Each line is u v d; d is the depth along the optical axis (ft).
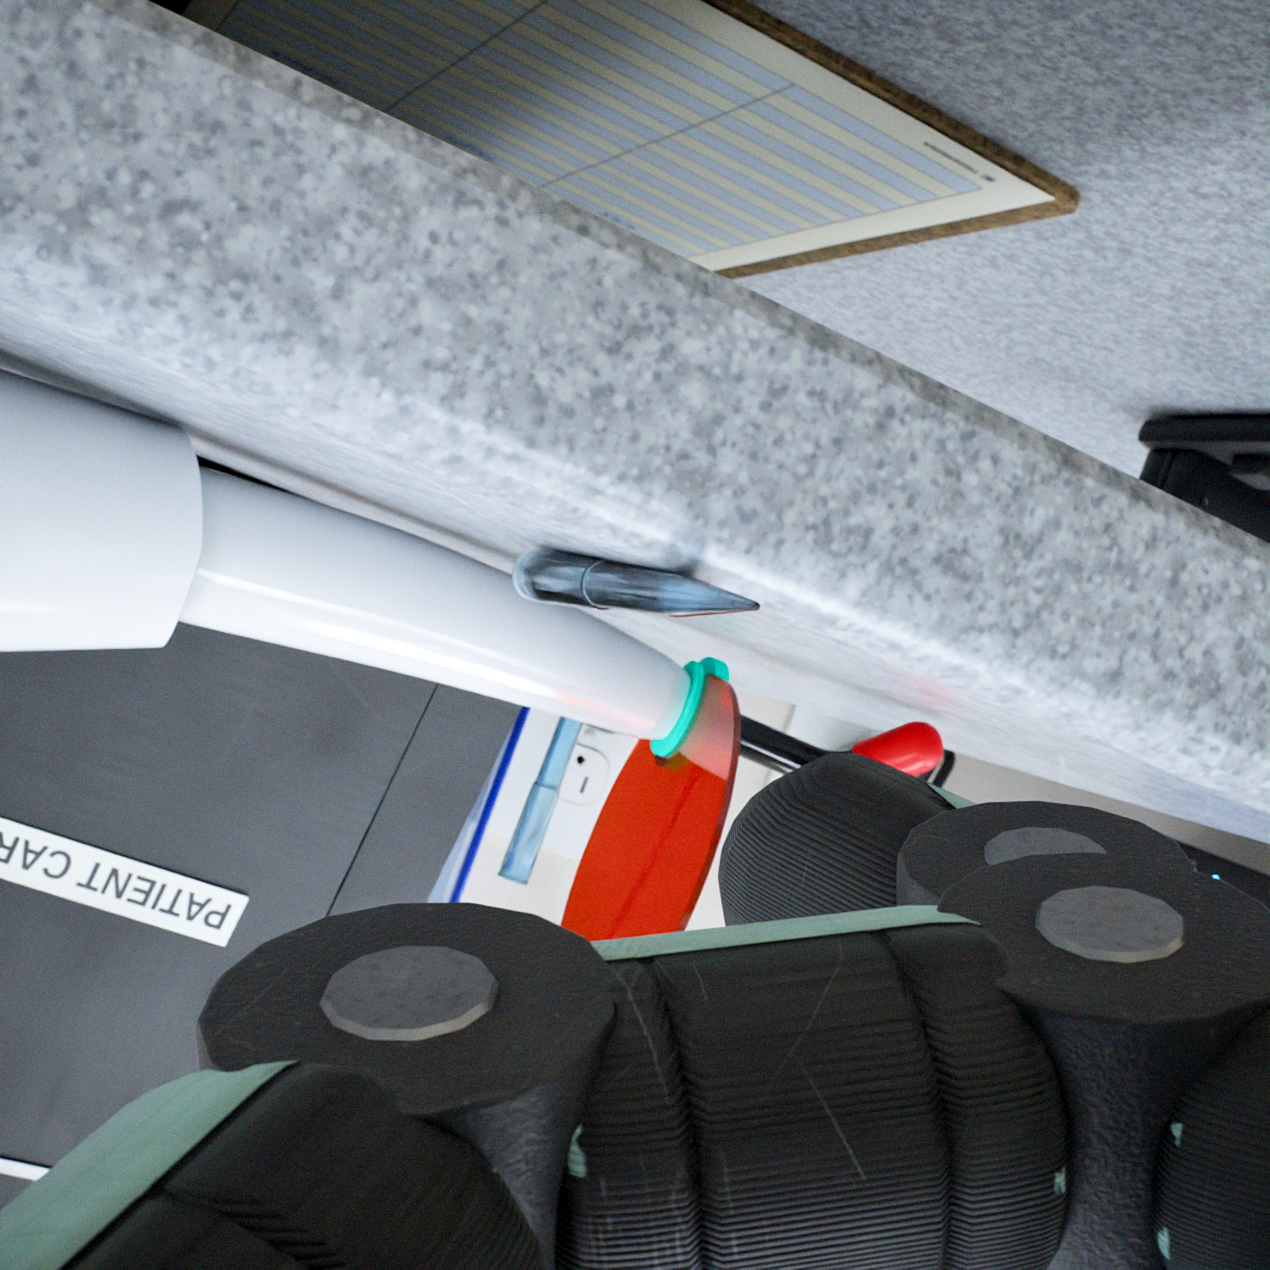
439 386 0.719
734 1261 0.299
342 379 0.707
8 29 0.645
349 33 1.761
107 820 1.315
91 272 0.667
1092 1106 0.316
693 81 1.551
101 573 0.941
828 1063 0.308
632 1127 0.297
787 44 1.406
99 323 0.683
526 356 0.732
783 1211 0.300
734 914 0.531
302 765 1.347
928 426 0.807
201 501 0.971
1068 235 1.632
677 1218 0.296
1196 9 1.134
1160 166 1.401
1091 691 0.857
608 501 0.757
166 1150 0.267
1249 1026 0.314
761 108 1.558
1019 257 1.743
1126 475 0.857
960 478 0.815
